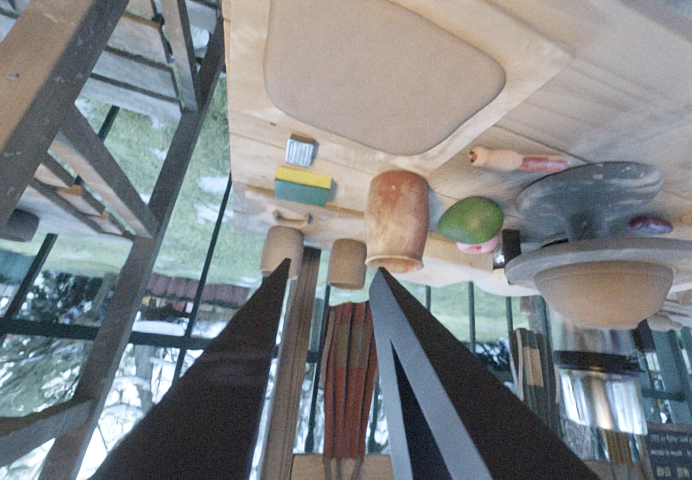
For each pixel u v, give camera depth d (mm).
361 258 627
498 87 249
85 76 306
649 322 960
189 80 631
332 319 675
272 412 627
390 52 229
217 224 863
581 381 449
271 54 242
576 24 216
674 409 1282
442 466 64
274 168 437
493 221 411
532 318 4242
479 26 212
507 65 237
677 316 991
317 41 227
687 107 271
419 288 4786
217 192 2401
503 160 334
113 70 609
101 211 462
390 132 312
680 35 220
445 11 205
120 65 595
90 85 655
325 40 226
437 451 65
